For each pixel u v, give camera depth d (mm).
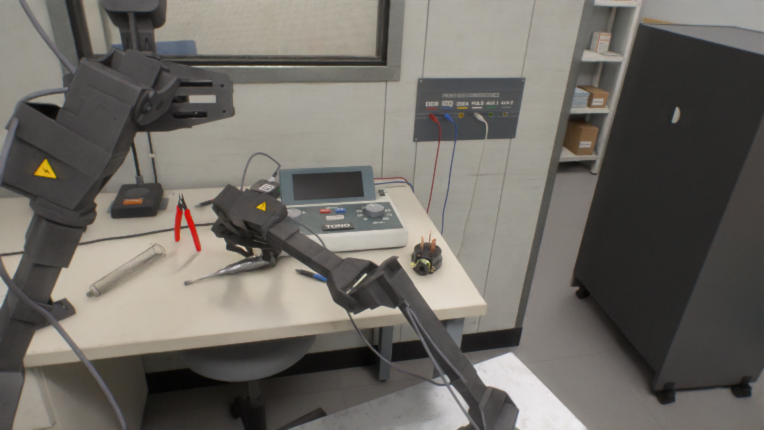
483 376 1095
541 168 1650
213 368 1087
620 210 1910
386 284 785
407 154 1519
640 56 1778
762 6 2393
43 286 403
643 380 1871
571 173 3598
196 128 1346
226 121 1355
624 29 3284
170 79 437
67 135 375
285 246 865
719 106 1448
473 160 1579
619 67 3264
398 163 1526
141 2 447
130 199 1252
